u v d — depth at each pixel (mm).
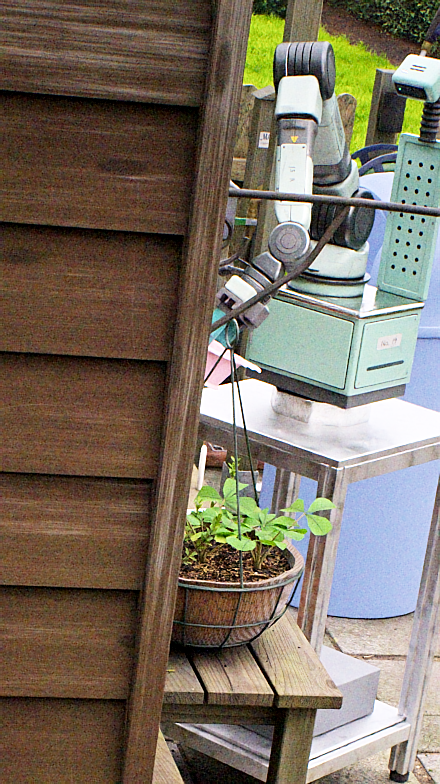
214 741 4254
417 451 4091
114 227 1915
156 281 1951
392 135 6279
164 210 1920
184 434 1993
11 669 2075
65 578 2045
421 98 3891
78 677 2091
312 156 3688
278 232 3654
